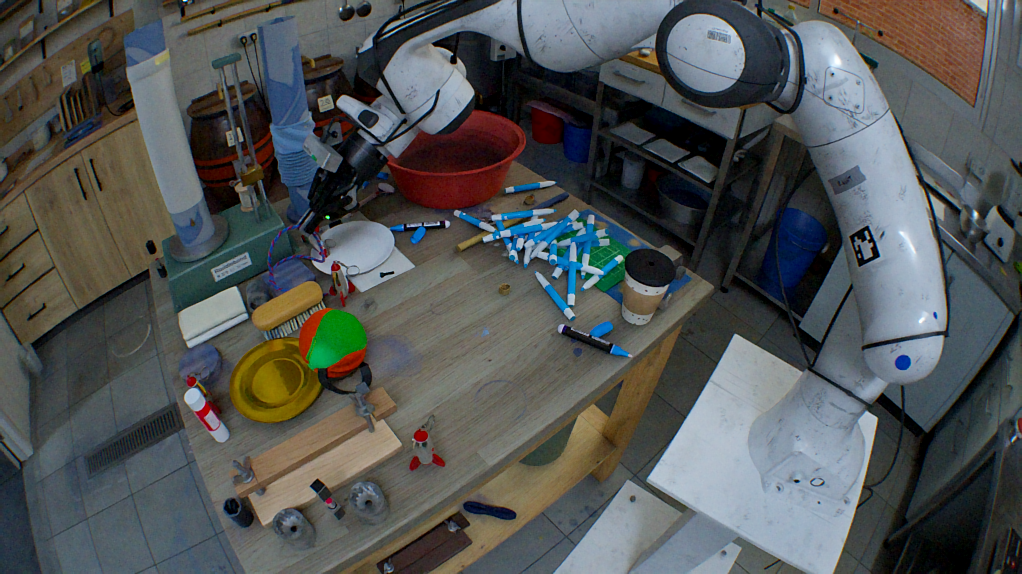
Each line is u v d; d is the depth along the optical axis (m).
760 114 1.688
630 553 1.180
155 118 0.568
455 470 0.580
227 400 0.629
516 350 0.732
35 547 0.762
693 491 0.568
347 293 0.793
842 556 1.072
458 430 0.625
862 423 0.624
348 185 0.675
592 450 1.200
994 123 0.934
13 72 1.020
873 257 0.344
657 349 0.932
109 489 1.131
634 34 0.417
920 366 0.297
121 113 1.453
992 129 0.959
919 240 0.308
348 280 0.835
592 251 0.910
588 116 2.765
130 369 1.548
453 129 0.640
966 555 0.711
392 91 0.580
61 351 1.545
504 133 1.092
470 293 0.821
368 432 0.597
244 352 0.700
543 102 2.879
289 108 0.796
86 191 1.443
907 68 1.274
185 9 1.747
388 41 0.527
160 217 1.813
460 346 0.734
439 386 0.677
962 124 1.116
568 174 2.716
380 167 0.701
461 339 0.744
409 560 0.904
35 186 1.191
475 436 0.619
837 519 0.504
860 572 1.002
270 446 0.582
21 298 1.306
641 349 0.739
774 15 0.364
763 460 0.574
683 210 2.050
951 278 1.033
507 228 0.904
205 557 1.060
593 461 1.176
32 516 0.864
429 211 0.998
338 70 2.196
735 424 0.644
